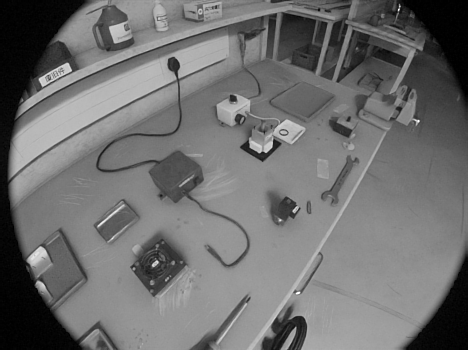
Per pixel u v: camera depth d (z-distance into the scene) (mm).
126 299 372
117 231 459
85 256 420
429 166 1691
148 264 402
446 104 2456
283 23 4429
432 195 1491
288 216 465
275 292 389
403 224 1338
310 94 846
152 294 354
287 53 3189
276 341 913
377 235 1291
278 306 375
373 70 2463
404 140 1904
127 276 400
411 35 1572
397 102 636
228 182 556
